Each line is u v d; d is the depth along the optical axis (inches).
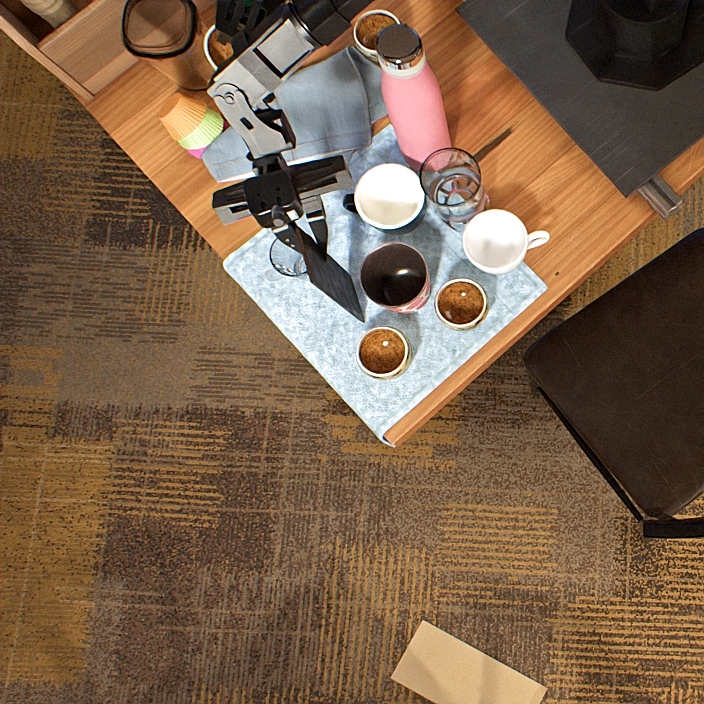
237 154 38.05
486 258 37.77
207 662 62.59
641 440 47.85
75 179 68.97
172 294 67.45
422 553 64.32
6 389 65.83
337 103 39.10
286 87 38.59
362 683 62.57
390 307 34.74
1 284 67.29
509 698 62.49
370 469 65.36
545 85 38.27
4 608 62.95
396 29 30.65
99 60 37.88
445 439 65.89
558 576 64.25
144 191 68.92
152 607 63.19
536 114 39.56
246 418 65.84
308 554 64.12
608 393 48.28
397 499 65.00
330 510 64.74
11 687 61.98
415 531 64.60
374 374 35.04
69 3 36.47
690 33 38.50
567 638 63.46
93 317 66.98
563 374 48.45
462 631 63.38
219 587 63.55
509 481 65.43
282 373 66.53
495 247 37.94
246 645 62.86
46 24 39.23
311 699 62.29
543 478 65.53
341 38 40.03
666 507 47.33
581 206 38.80
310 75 38.80
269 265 37.84
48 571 63.49
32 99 70.11
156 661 62.52
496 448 65.86
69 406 65.70
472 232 36.59
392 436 36.75
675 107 38.22
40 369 66.16
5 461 64.85
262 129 27.93
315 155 38.79
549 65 38.45
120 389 66.02
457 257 38.10
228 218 30.17
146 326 66.95
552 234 38.54
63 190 68.78
